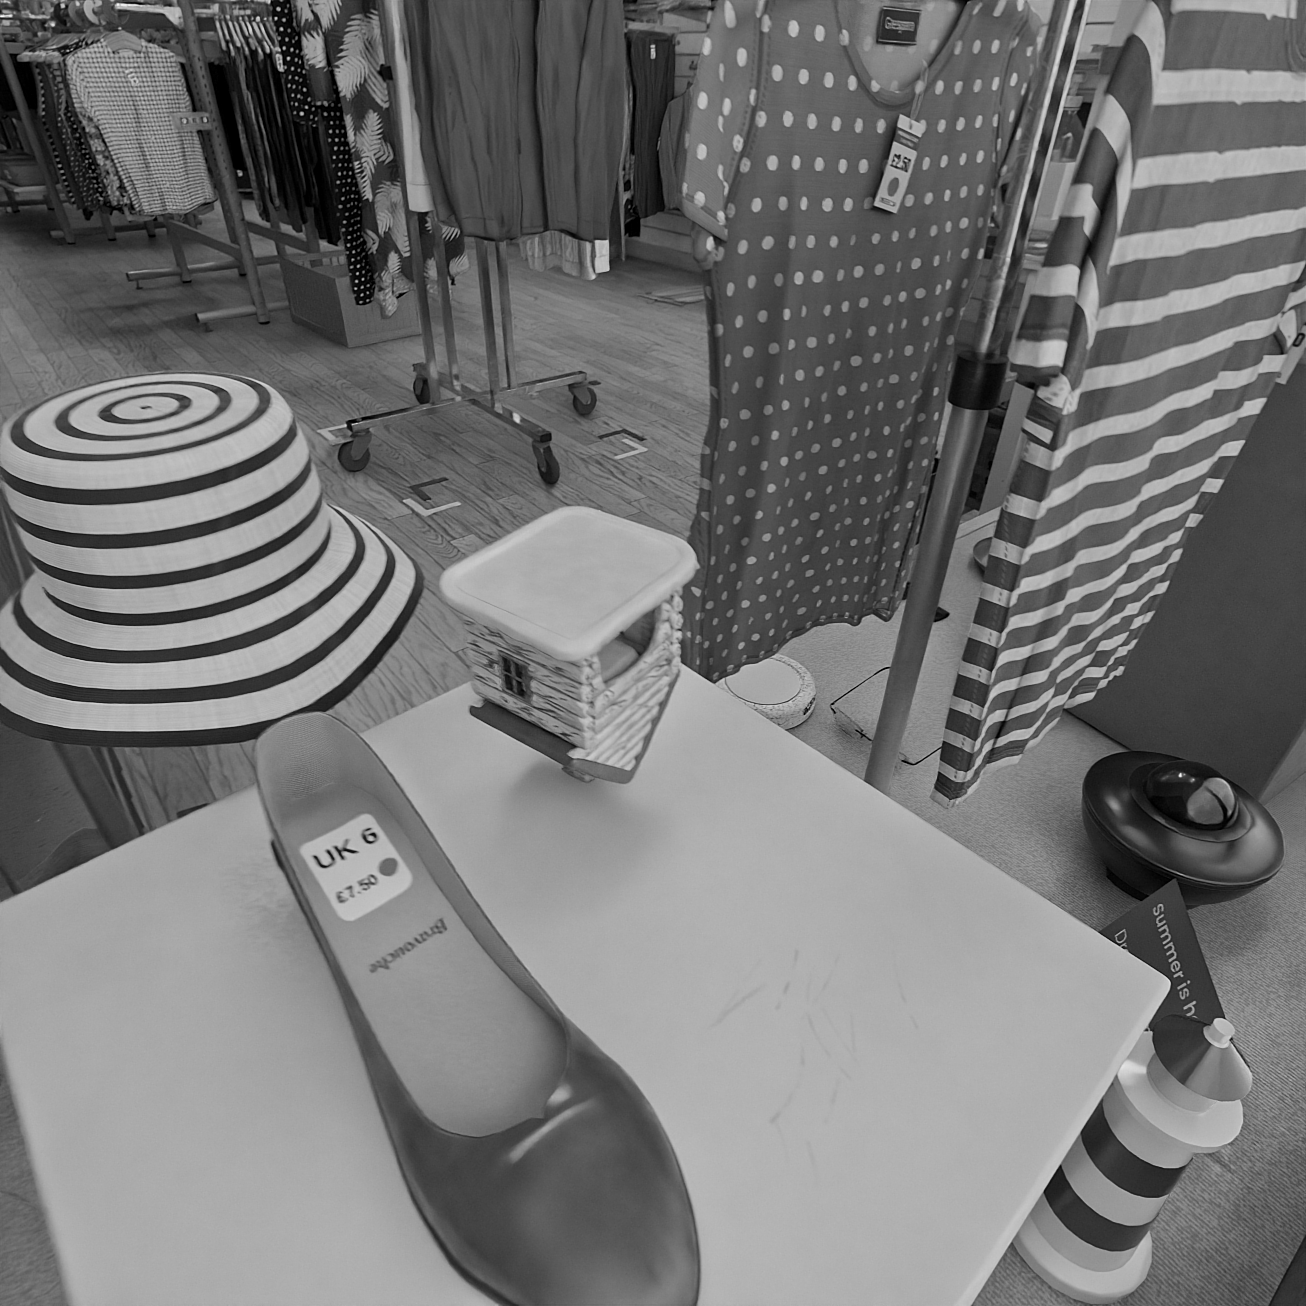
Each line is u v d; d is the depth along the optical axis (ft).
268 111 10.748
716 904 1.306
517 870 1.355
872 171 1.814
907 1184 0.982
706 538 2.024
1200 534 2.608
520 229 6.654
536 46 6.097
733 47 1.474
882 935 1.264
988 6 1.790
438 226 8.182
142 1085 1.064
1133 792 2.466
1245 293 1.494
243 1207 0.953
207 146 14.551
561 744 1.291
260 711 1.473
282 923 1.266
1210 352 1.503
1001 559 1.431
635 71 14.127
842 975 1.207
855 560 2.503
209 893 1.309
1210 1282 1.723
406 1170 0.942
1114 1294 1.667
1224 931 2.430
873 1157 1.006
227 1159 0.994
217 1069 1.082
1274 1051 2.133
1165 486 1.675
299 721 1.181
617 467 8.578
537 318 13.522
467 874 1.347
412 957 1.117
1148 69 0.986
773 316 1.815
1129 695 2.985
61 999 1.159
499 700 1.341
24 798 3.914
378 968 1.097
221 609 1.483
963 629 3.721
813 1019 1.151
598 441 9.160
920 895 1.326
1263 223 1.412
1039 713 1.867
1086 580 1.670
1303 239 1.545
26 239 18.601
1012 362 1.165
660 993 1.180
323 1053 1.101
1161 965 2.120
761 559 2.191
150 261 16.813
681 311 14.046
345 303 11.659
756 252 1.721
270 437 1.493
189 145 11.551
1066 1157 1.655
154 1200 0.957
